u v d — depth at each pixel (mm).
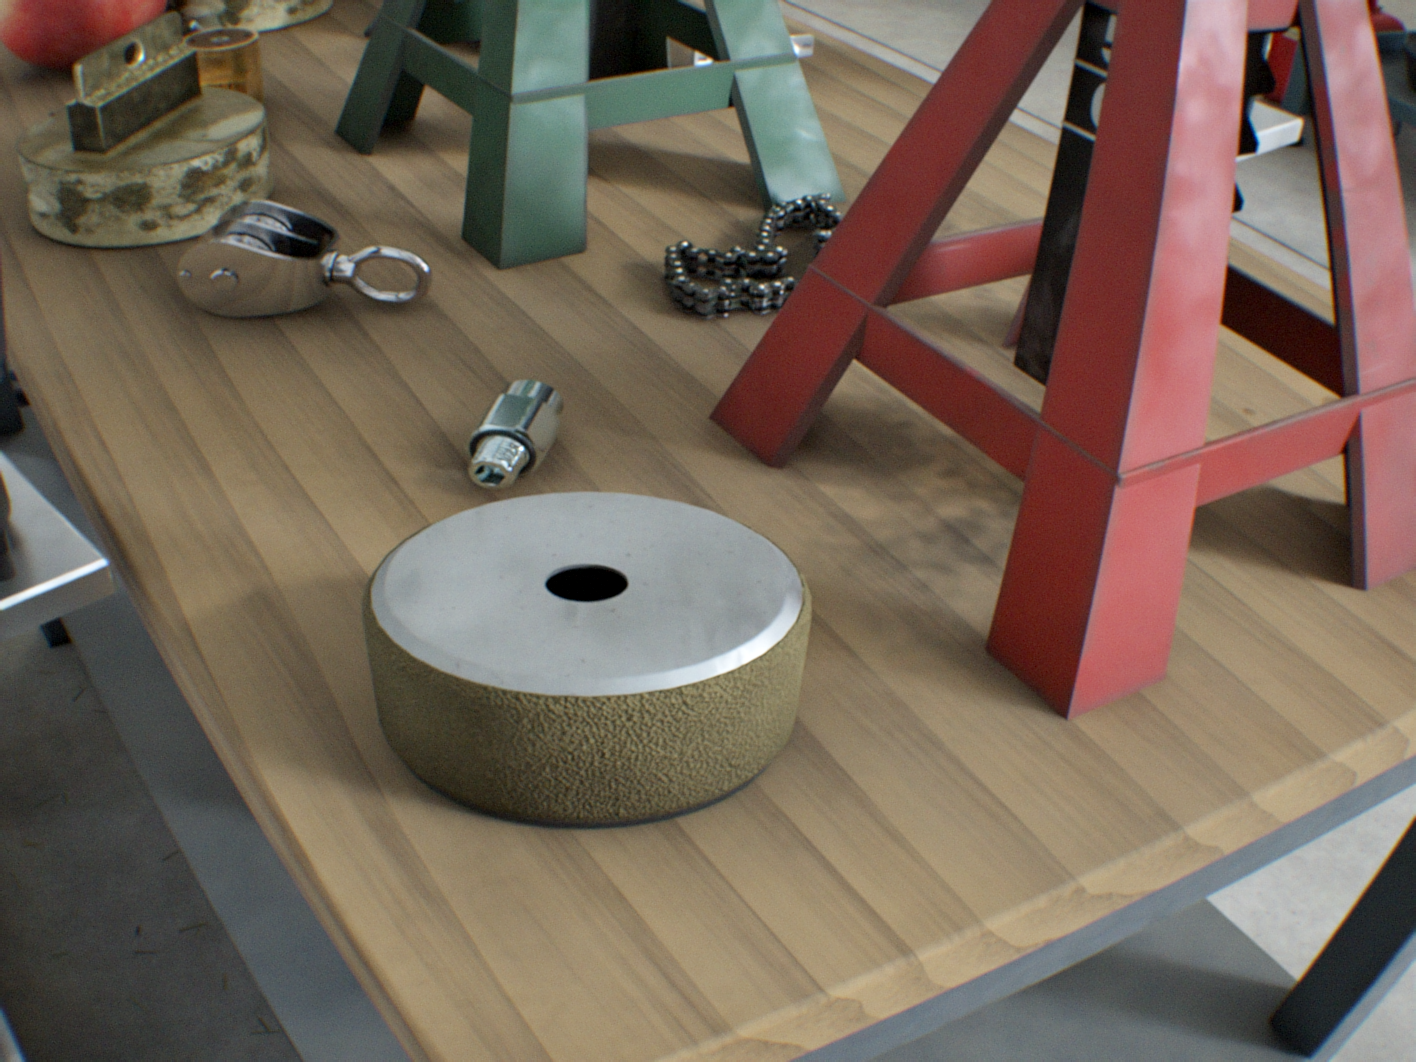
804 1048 349
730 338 556
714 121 720
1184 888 424
